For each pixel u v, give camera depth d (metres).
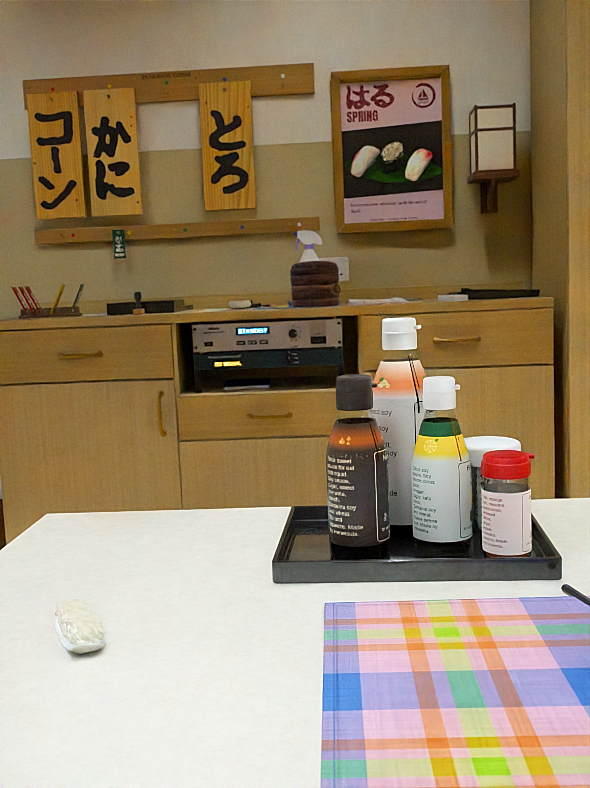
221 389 2.991
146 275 3.331
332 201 3.259
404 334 0.855
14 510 2.958
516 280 3.258
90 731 0.524
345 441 0.793
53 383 2.915
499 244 3.245
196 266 3.317
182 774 0.473
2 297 3.373
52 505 2.948
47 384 2.898
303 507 0.952
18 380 2.901
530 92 3.145
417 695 0.544
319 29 3.184
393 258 3.272
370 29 3.175
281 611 0.703
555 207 2.842
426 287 3.253
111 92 3.219
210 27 3.205
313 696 0.556
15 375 2.899
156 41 3.221
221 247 3.303
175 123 3.255
